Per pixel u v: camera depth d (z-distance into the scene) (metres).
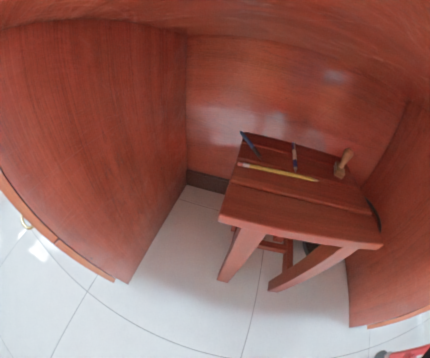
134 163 0.399
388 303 0.176
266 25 0.231
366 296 0.287
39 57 0.098
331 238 0.181
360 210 0.219
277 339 0.309
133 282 0.456
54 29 0.095
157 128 0.467
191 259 0.560
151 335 0.315
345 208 0.227
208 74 0.516
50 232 0.177
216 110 0.596
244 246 0.272
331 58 0.341
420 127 0.218
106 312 0.341
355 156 0.498
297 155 0.356
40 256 0.409
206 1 0.146
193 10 0.186
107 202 0.323
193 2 0.150
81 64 0.170
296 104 0.484
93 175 0.269
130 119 0.340
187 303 0.423
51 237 0.178
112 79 0.247
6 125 0.087
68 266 0.430
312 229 0.194
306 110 0.482
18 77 0.082
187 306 0.415
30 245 0.424
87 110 0.218
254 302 0.430
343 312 0.329
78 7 0.086
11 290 0.207
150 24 0.259
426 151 0.196
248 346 0.301
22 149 0.119
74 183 0.225
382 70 0.188
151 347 0.280
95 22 0.150
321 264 0.250
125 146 0.348
